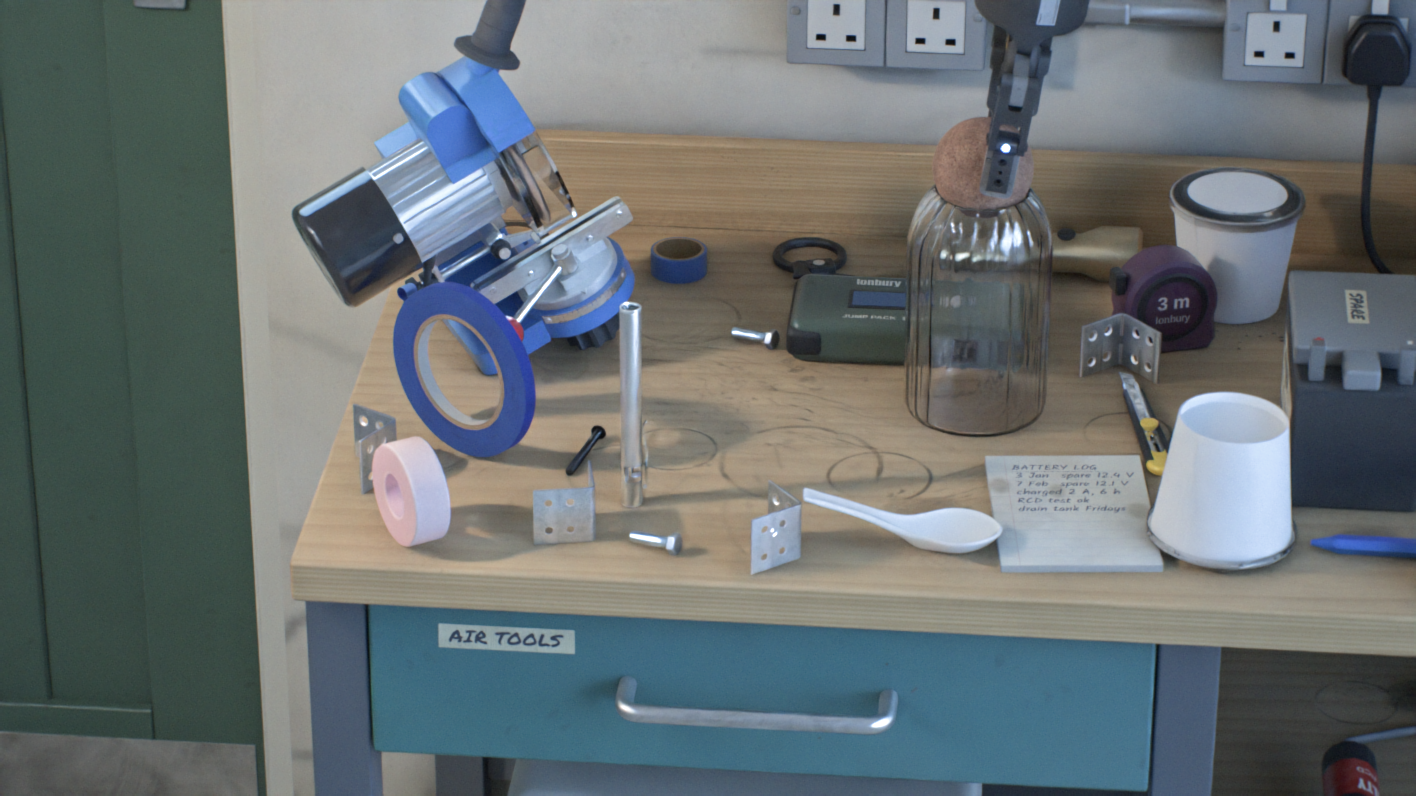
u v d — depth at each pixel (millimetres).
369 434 2762
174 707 3628
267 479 3442
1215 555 2676
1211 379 2924
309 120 3163
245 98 3281
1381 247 3095
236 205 3375
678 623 2707
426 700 2752
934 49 3043
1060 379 2923
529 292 2920
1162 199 3093
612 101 3132
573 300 2904
